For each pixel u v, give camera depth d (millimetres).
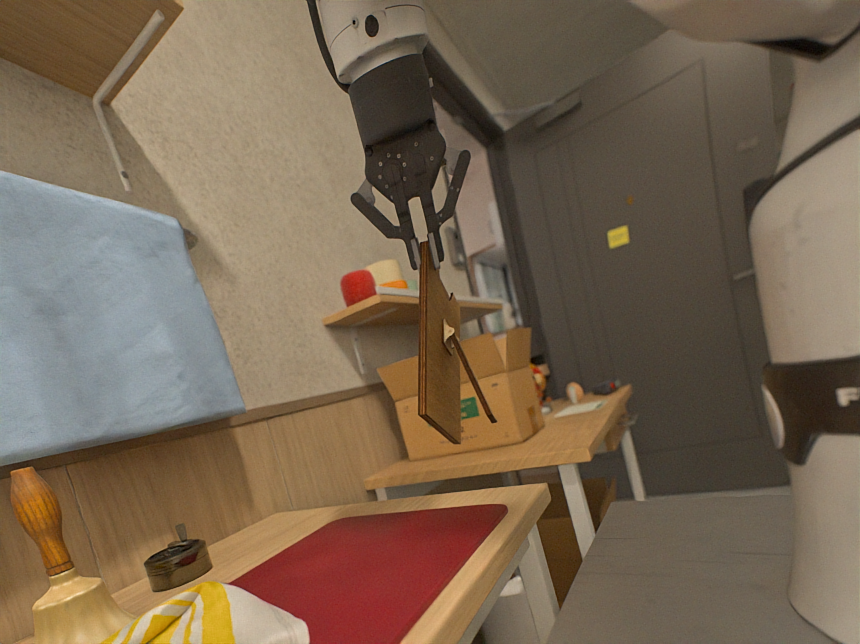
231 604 323
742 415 2224
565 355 2491
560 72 2606
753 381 2183
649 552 374
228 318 758
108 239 526
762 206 244
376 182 470
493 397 885
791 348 239
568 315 2447
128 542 572
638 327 2324
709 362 2234
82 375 480
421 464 960
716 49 2050
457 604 290
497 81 2498
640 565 357
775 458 2208
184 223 725
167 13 562
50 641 362
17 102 580
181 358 551
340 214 1086
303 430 850
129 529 575
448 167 462
